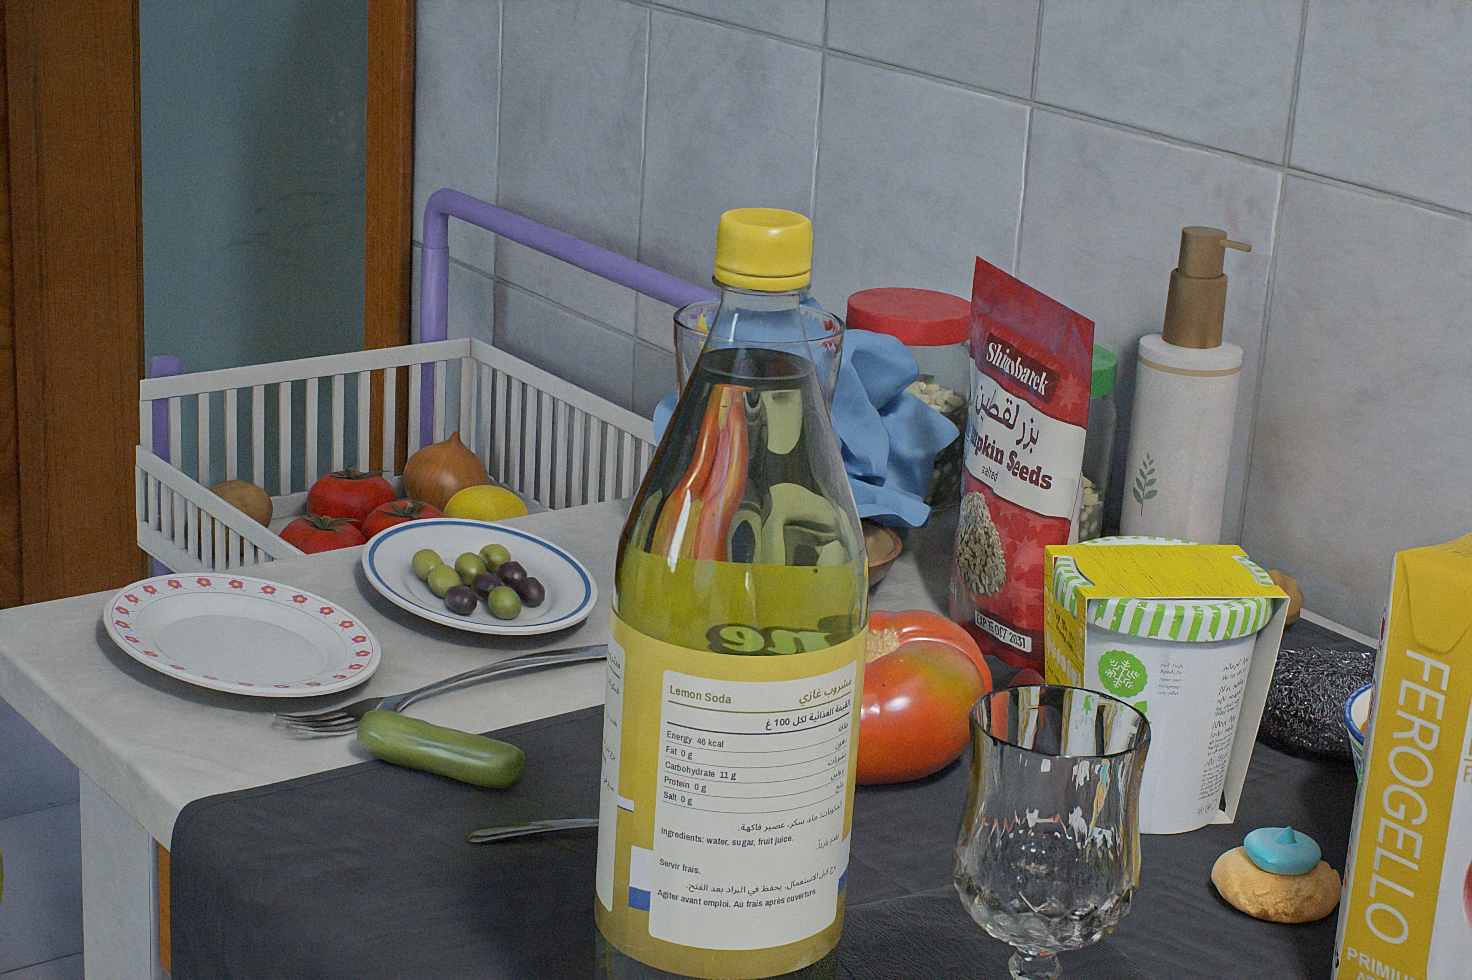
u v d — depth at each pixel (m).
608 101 1.911
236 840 1.079
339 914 1.023
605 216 1.936
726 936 0.869
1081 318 1.242
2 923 2.577
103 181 3.088
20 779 2.889
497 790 1.141
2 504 3.129
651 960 0.878
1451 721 0.919
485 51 2.041
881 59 1.653
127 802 1.159
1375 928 0.961
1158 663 1.103
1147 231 1.484
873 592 1.407
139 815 1.150
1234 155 1.424
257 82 3.332
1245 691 1.150
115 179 3.097
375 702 1.217
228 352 3.419
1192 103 1.442
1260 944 1.046
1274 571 1.381
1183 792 1.129
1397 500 1.365
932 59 1.613
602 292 1.955
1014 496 1.291
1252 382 1.436
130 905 1.311
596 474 1.937
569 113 1.956
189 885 1.097
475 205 1.957
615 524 1.488
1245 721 1.147
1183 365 1.355
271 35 3.325
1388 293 1.350
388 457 2.041
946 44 1.600
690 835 0.858
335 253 3.474
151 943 1.297
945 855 1.105
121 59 3.058
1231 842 1.134
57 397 3.133
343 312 3.508
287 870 1.056
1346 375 1.381
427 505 1.895
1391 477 1.366
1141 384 1.376
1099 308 1.525
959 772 1.188
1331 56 1.358
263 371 1.951
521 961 0.998
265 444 3.494
